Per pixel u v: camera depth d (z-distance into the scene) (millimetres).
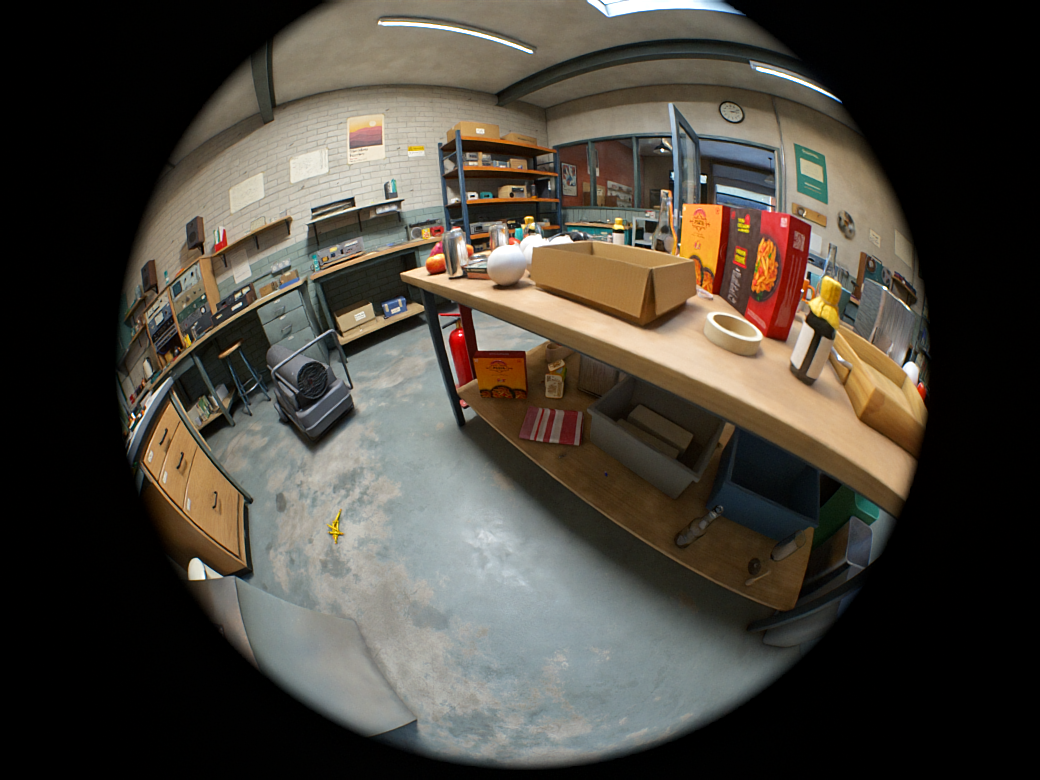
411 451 1114
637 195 2523
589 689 232
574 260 389
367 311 2018
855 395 115
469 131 1869
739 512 462
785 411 158
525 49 1030
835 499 273
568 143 2755
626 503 646
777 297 248
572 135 2641
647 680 209
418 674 265
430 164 2142
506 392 1100
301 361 979
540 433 915
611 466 772
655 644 329
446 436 1200
